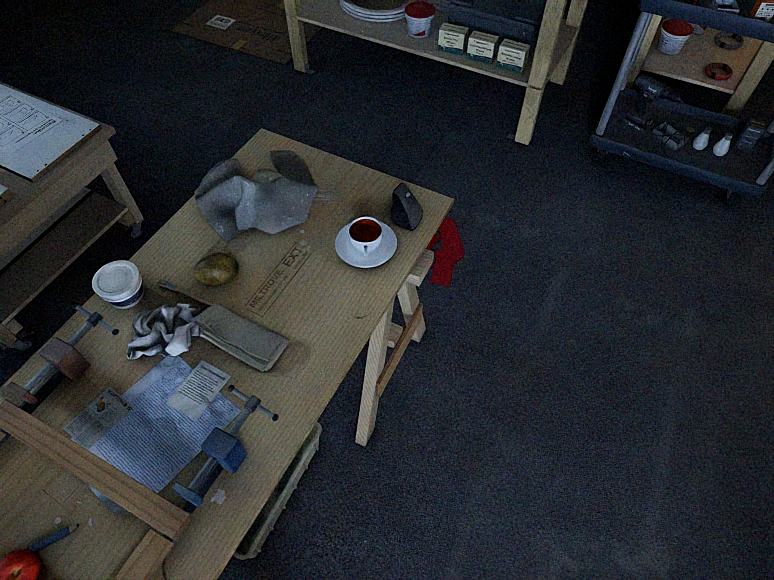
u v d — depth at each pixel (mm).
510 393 1934
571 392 1935
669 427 1860
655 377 1966
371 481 1764
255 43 3169
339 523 1693
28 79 2997
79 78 2999
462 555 1639
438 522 1692
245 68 3043
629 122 2516
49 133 1873
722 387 1942
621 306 2138
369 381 1632
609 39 3183
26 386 1070
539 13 2456
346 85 2950
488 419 1880
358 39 3198
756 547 1647
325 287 1282
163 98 2895
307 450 1691
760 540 1658
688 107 2547
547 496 1734
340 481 1765
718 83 2583
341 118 2793
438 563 1628
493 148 2659
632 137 2483
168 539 949
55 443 1014
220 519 992
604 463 1792
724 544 1652
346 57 3097
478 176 2550
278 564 1629
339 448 1826
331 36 3218
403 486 1755
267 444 1070
